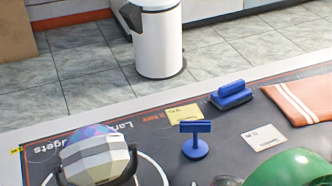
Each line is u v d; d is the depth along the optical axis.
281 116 0.865
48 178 0.720
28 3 2.473
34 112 1.916
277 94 0.918
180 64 2.116
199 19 2.442
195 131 0.754
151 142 0.818
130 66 2.208
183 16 2.387
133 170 0.651
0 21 2.153
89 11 2.639
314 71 0.997
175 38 1.977
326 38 2.341
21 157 0.805
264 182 0.482
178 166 0.761
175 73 2.101
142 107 0.914
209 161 0.768
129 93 2.002
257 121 0.855
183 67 2.154
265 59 2.195
